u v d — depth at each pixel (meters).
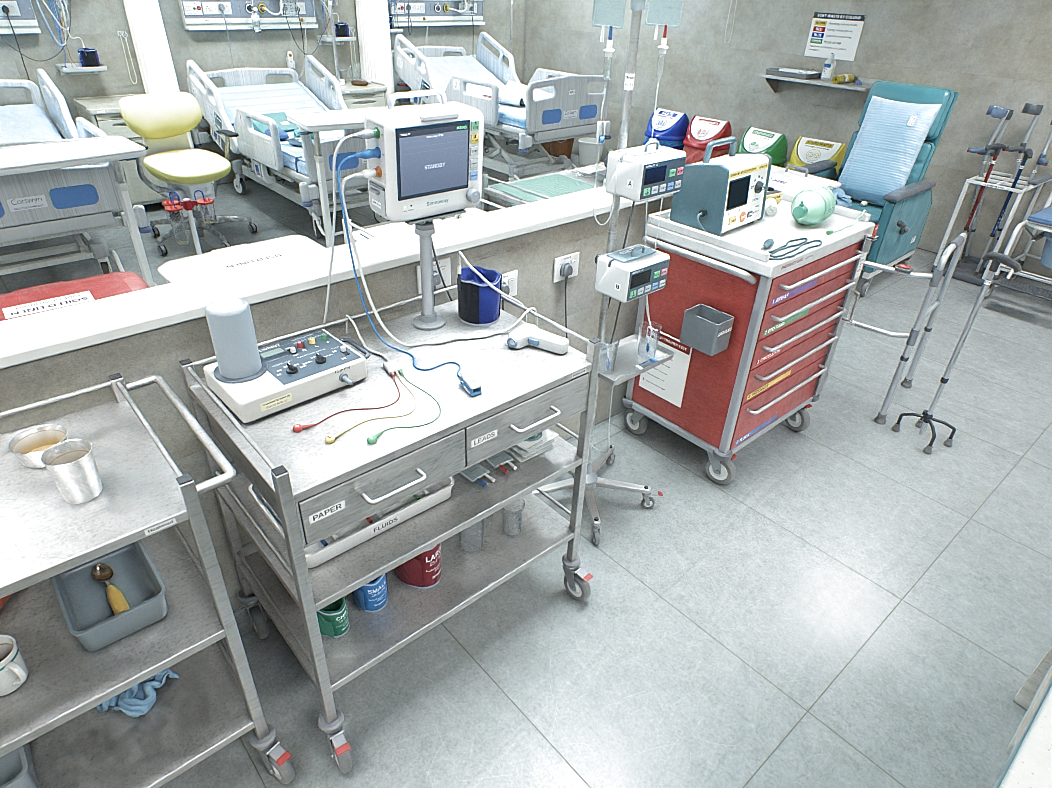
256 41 5.623
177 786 1.583
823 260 2.304
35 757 1.415
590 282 2.470
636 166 1.698
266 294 1.616
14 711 1.168
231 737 1.470
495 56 6.510
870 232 2.455
